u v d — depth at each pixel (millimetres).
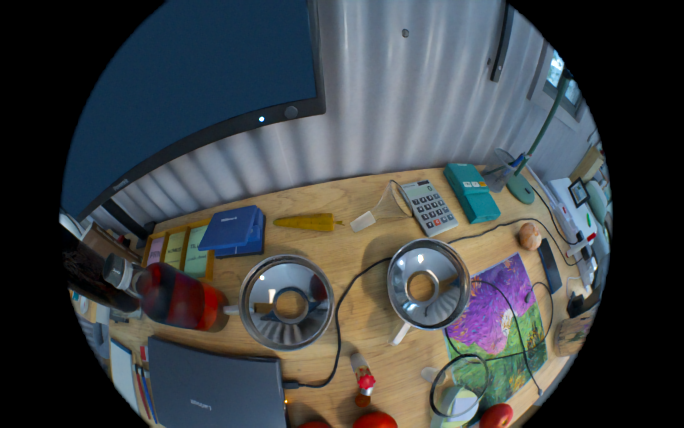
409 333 238
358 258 313
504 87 249
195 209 431
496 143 411
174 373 164
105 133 65
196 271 293
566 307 172
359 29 183
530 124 328
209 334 237
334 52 207
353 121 329
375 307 266
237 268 308
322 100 130
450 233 327
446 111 313
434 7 127
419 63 227
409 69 245
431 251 281
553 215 326
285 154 370
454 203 366
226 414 141
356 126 345
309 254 321
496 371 165
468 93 275
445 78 252
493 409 106
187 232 338
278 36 78
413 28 175
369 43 204
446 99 288
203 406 140
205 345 224
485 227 327
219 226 292
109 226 328
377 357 222
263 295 264
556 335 144
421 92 276
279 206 381
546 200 361
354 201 379
